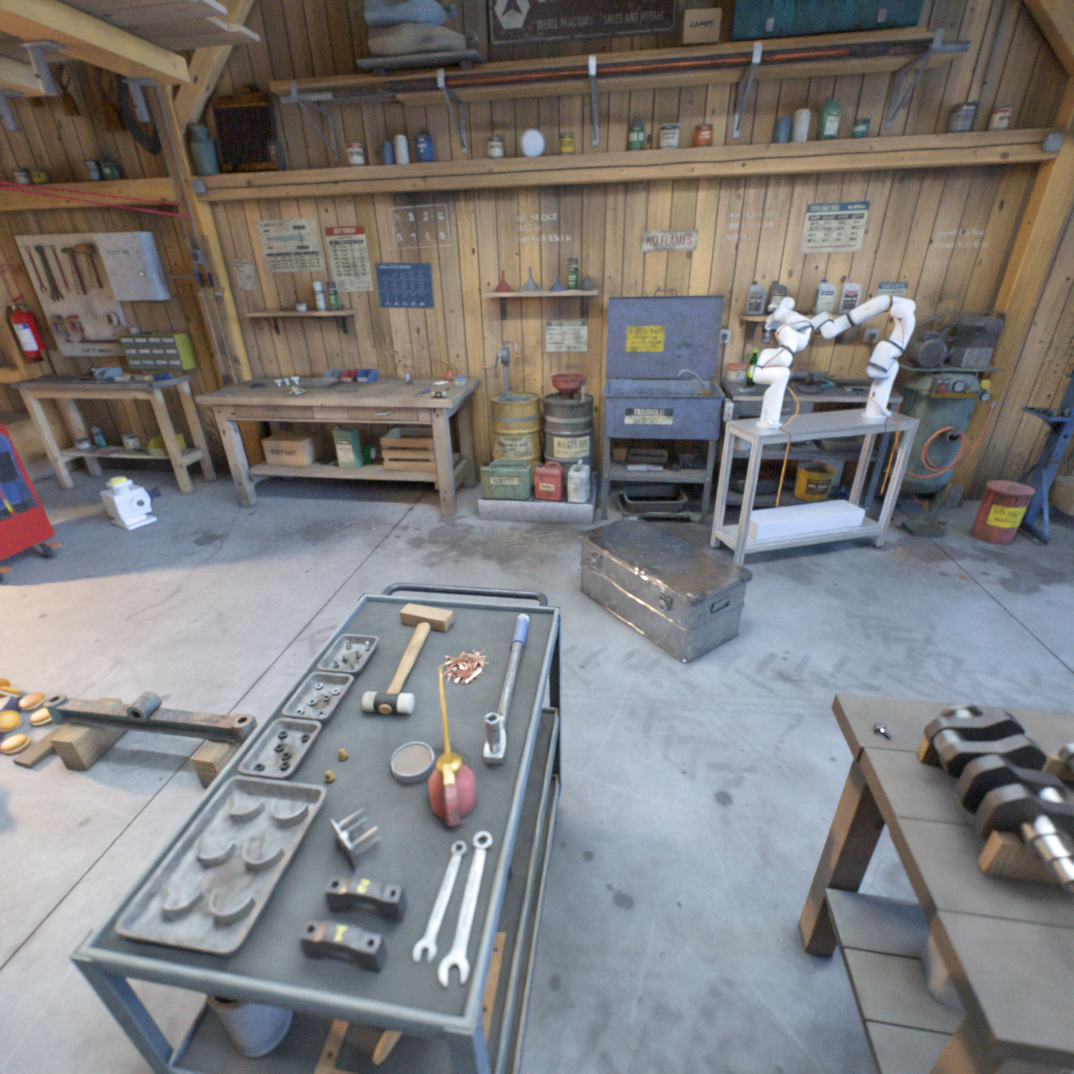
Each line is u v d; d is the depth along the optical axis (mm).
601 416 4207
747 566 3261
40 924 1559
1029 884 819
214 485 4705
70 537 3842
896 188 3310
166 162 3892
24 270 4420
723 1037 1294
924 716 1120
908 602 2886
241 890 815
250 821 917
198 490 4607
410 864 849
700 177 3412
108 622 2895
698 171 3315
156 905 799
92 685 2454
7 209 4117
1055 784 836
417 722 1112
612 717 2209
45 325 4607
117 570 3399
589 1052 1276
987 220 3316
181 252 4160
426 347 4185
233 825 911
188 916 784
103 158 3863
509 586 3123
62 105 3740
